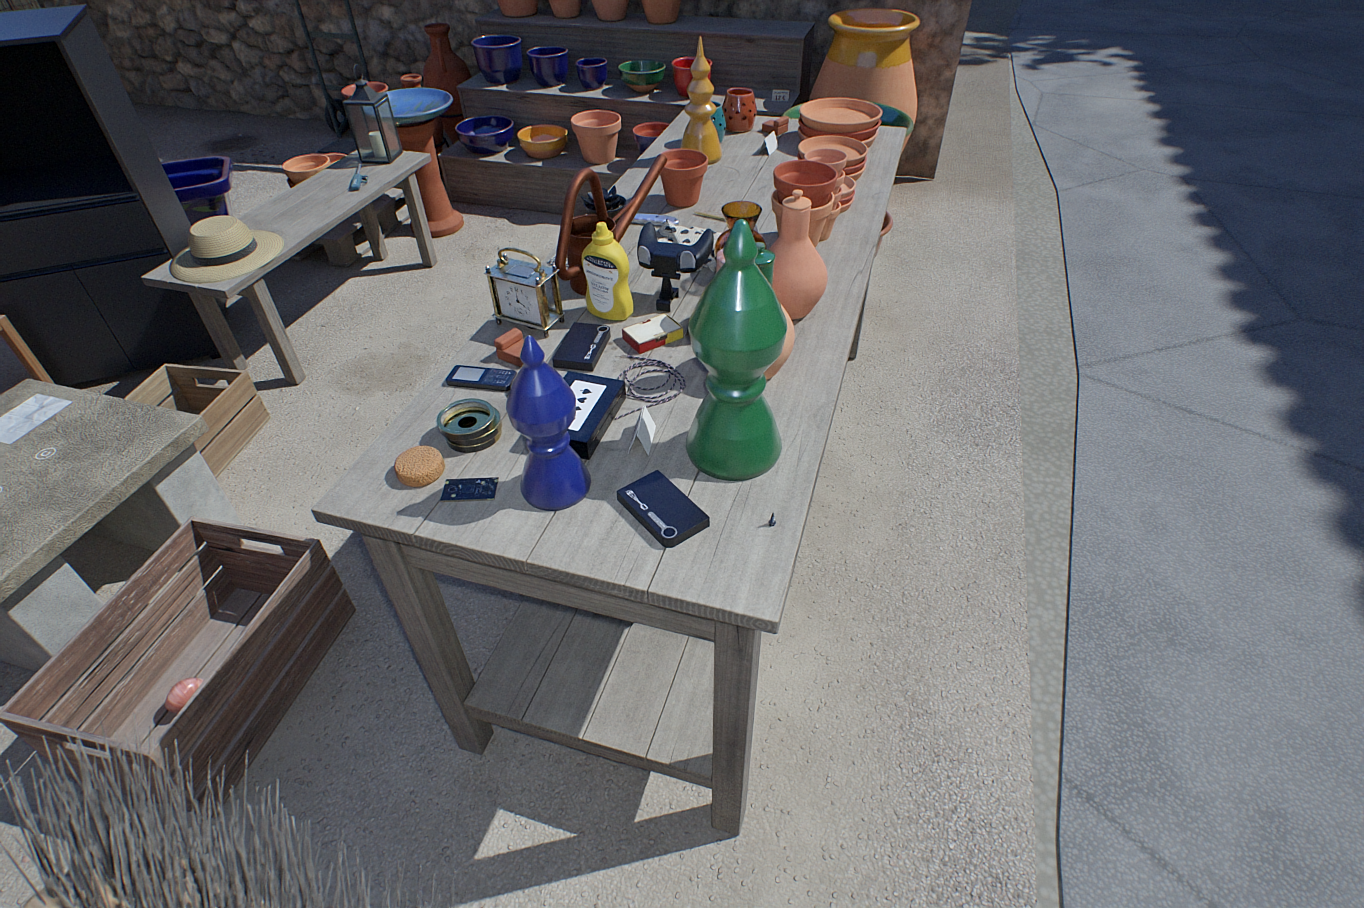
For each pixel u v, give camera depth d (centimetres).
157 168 269.9
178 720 144.6
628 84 359.4
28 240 239.1
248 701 162.6
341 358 285.2
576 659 159.3
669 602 100.3
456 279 329.0
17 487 173.3
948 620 191.5
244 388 244.7
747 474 114.5
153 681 179.9
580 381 128.9
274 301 318.0
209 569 191.9
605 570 102.9
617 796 160.0
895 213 369.7
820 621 192.1
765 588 100.0
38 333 256.6
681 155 190.4
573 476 110.3
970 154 424.8
